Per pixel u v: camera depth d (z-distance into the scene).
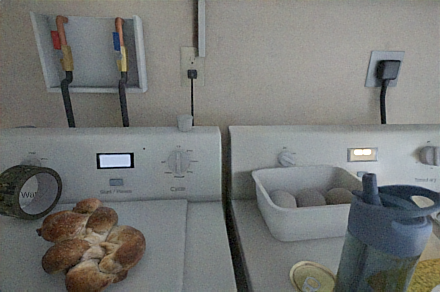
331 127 0.684
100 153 0.592
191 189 0.619
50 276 0.387
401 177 0.676
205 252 0.466
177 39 0.722
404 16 0.764
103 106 0.766
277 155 0.637
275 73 0.784
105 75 0.725
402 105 0.866
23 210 0.526
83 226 0.414
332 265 0.442
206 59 0.749
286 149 0.639
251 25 0.729
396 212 0.232
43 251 0.436
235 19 0.719
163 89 0.766
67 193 0.590
